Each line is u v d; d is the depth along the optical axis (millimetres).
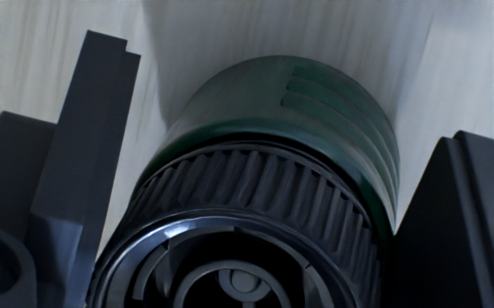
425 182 144
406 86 170
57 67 178
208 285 157
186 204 122
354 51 170
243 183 125
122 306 130
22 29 177
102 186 111
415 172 175
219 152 135
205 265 130
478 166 134
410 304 137
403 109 172
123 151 181
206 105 154
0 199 116
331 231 124
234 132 143
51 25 176
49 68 178
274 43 171
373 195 143
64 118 117
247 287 139
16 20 176
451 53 168
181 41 173
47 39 177
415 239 142
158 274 137
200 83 175
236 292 141
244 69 166
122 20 174
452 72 169
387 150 161
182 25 173
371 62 170
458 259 124
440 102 170
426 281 133
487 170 134
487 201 128
